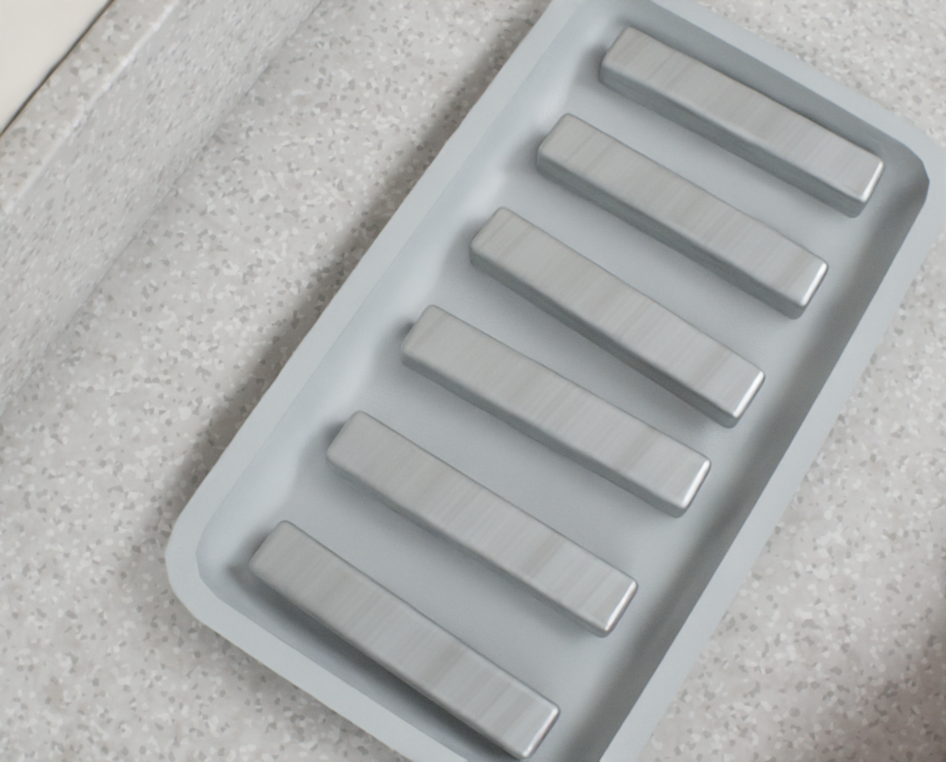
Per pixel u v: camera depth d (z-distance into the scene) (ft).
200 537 1.309
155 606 1.353
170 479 1.393
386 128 1.518
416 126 1.519
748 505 1.338
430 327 1.377
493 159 1.476
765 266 1.402
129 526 1.377
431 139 1.514
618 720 1.273
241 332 1.443
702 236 1.411
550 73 1.503
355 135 1.515
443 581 1.352
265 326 1.445
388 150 1.509
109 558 1.367
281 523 1.317
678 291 1.449
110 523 1.378
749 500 1.344
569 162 1.436
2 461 1.396
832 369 1.370
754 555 1.311
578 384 1.416
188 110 1.419
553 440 1.354
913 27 1.572
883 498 1.396
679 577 1.348
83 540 1.372
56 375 1.425
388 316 1.424
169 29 1.283
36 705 1.319
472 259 1.431
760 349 1.430
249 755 1.309
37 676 1.328
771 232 1.415
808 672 1.341
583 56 1.526
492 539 1.313
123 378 1.425
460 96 1.531
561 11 1.492
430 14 1.564
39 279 1.325
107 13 1.262
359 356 1.410
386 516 1.372
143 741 1.311
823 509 1.392
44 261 1.315
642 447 1.342
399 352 1.424
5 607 1.349
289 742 1.314
